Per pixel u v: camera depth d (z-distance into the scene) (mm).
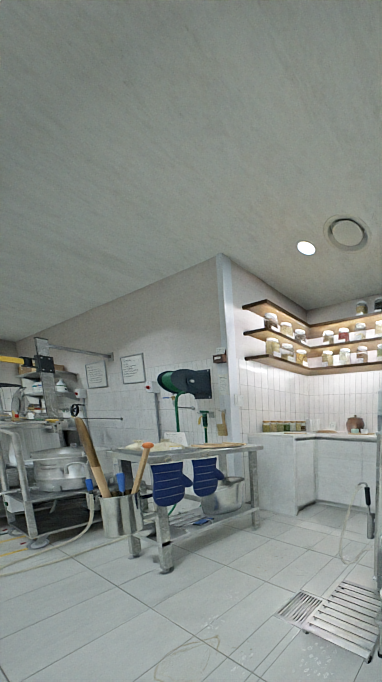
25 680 660
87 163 1078
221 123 925
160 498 1029
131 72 792
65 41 729
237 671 692
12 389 3671
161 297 1992
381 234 1460
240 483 1512
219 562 1220
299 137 967
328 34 708
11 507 1394
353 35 709
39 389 2996
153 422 2271
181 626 840
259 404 2022
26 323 2935
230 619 872
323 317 2402
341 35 710
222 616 885
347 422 2190
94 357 2624
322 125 926
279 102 861
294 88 824
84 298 2298
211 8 667
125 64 774
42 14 681
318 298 2233
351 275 1874
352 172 1100
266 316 1880
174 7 666
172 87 826
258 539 1461
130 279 1973
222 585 1051
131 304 2194
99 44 734
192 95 846
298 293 2151
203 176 1128
